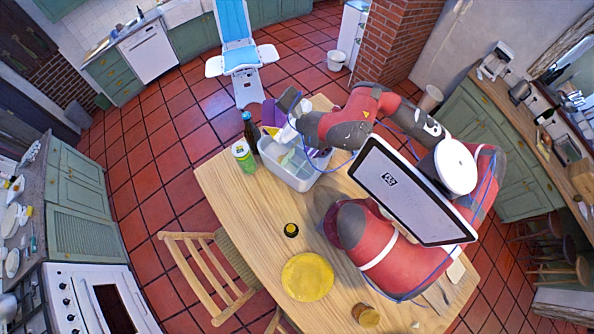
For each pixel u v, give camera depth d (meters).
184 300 1.195
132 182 1.606
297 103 0.505
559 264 0.894
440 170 0.203
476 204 0.329
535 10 0.559
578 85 1.790
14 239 0.453
